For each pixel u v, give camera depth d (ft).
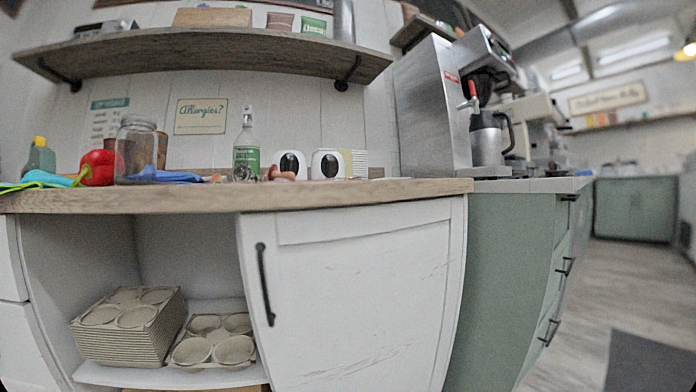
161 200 0.650
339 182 0.991
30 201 0.300
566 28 3.558
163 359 0.769
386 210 1.174
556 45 4.166
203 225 1.847
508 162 2.510
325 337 1.005
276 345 0.866
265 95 2.205
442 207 1.377
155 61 1.434
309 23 1.984
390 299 1.197
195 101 1.849
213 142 1.960
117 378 0.478
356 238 1.112
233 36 1.458
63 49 0.638
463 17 4.299
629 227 3.380
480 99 2.153
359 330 1.098
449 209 1.411
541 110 2.474
